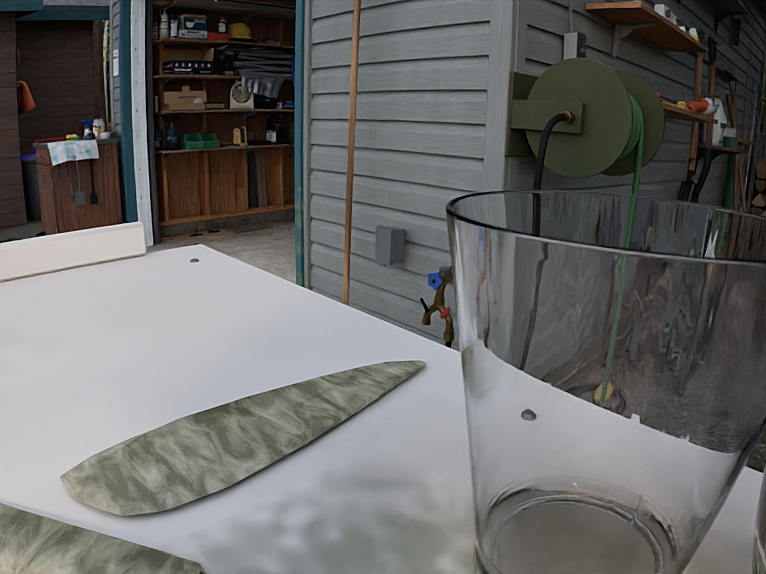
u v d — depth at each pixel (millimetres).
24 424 195
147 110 4009
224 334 297
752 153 4117
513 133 1461
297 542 149
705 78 2731
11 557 124
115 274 402
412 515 163
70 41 7040
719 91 2954
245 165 4963
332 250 2194
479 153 1557
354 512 163
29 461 173
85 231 416
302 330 306
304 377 251
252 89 4510
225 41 4231
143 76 3846
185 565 133
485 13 1429
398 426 213
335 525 157
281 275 3547
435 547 148
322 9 1939
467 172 1605
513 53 1402
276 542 149
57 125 7284
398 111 1761
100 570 126
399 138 1784
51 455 178
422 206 1769
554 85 1343
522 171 1580
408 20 1643
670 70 2271
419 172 1749
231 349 278
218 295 361
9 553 125
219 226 4942
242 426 201
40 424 197
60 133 7350
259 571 137
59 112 7250
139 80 3837
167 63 4059
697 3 2419
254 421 205
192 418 204
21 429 192
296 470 183
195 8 4053
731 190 3301
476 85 1511
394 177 1838
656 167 2369
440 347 289
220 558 141
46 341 275
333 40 1938
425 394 239
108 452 179
